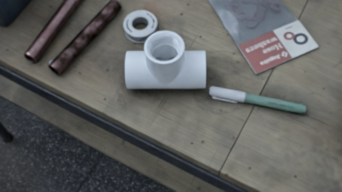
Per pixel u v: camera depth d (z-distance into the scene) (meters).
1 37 0.735
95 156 1.555
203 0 0.756
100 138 1.291
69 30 0.736
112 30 0.733
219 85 0.678
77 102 0.684
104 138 1.291
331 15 0.733
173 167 1.243
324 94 0.664
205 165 0.623
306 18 0.732
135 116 0.658
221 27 0.728
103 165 1.539
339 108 0.653
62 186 1.508
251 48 0.703
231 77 0.683
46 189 1.504
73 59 0.699
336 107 0.654
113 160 1.546
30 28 0.741
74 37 0.729
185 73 0.635
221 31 0.724
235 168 0.616
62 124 1.316
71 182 1.513
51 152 1.567
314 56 0.696
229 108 0.659
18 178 1.525
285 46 0.703
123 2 0.760
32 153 1.568
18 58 0.714
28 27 0.743
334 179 0.602
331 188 0.597
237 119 0.650
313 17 0.732
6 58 0.715
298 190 0.597
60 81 0.691
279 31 0.717
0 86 1.385
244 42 0.709
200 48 0.710
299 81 0.676
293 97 0.664
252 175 0.610
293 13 0.737
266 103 0.648
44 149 1.573
